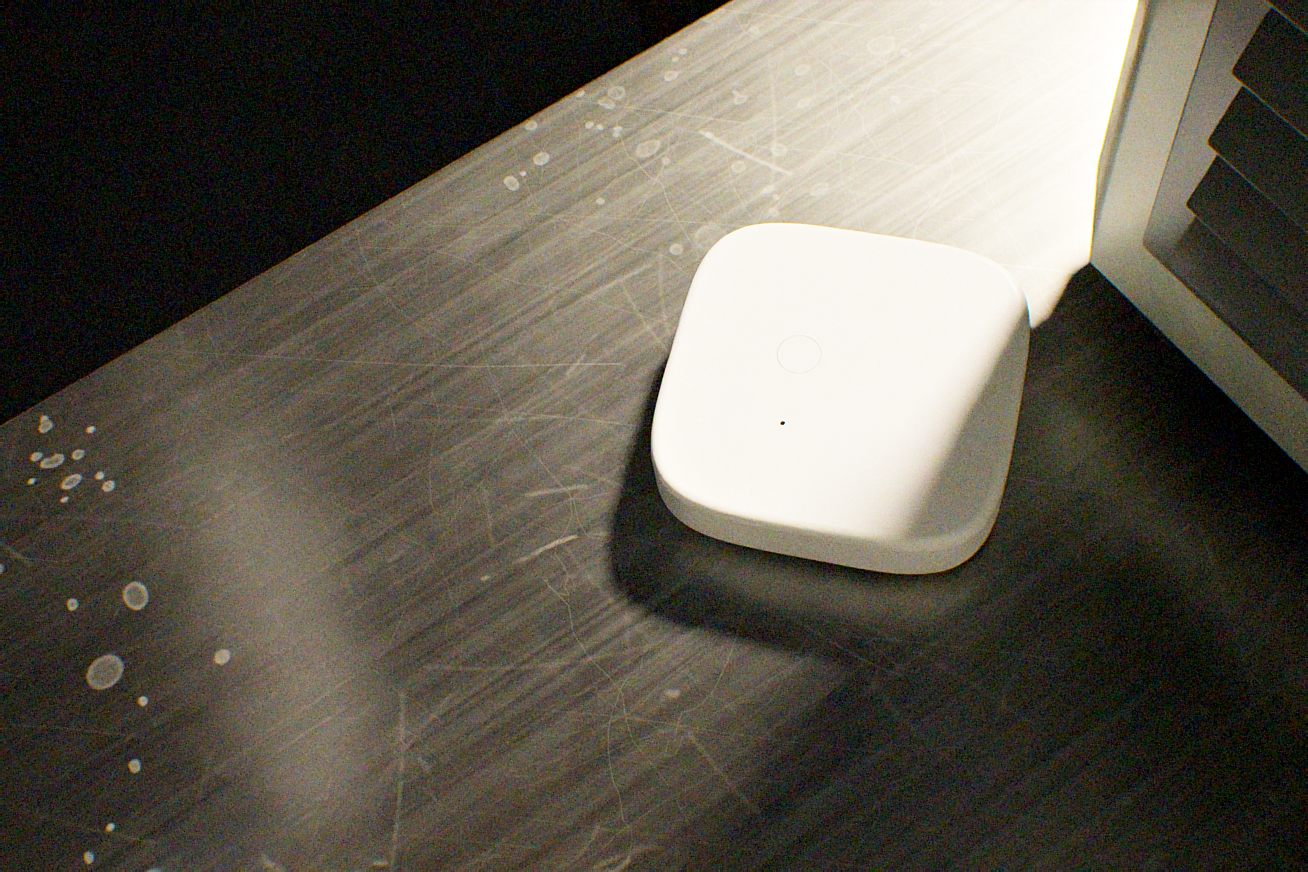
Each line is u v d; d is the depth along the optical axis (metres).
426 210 0.381
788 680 0.314
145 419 0.360
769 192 0.373
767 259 0.339
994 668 0.311
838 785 0.303
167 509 0.348
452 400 0.354
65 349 1.432
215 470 0.352
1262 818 0.292
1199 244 0.274
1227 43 0.241
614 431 0.346
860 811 0.300
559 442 0.346
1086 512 0.325
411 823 0.308
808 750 0.307
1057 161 0.368
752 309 0.333
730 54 0.394
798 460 0.315
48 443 0.360
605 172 0.381
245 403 0.360
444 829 0.307
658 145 0.383
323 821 0.311
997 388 0.318
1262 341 0.269
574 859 0.302
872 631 0.317
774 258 0.339
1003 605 0.317
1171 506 0.324
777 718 0.311
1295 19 0.218
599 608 0.326
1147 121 0.276
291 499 0.346
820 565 0.326
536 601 0.328
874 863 0.295
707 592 0.325
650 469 0.340
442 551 0.336
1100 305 0.348
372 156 1.503
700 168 0.378
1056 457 0.332
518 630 0.326
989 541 0.324
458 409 0.353
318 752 0.318
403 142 1.507
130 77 1.585
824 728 0.309
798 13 0.399
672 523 0.334
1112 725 0.303
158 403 0.362
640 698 0.316
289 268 0.377
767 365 0.326
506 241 0.374
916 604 0.319
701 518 0.317
